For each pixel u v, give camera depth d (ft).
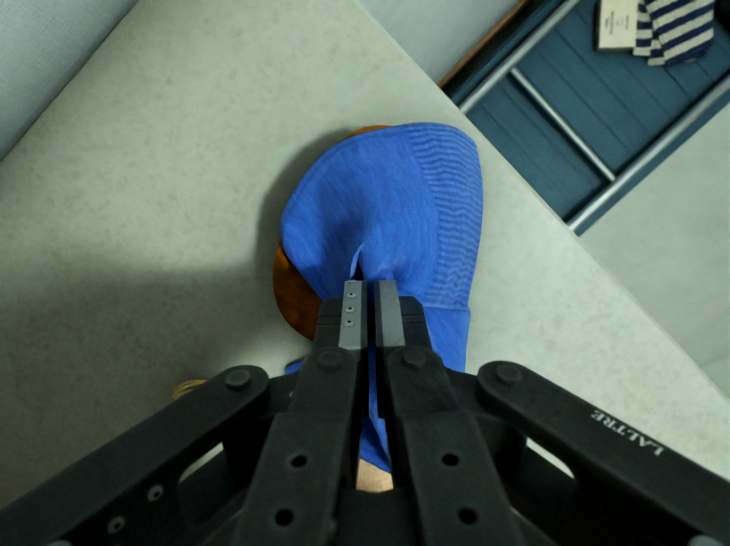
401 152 0.498
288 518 0.195
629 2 2.768
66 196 0.633
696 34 2.770
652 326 0.605
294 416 0.244
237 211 0.621
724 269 3.425
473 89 2.959
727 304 3.455
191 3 0.591
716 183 3.352
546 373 0.622
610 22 2.788
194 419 0.265
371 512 0.211
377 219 0.441
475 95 2.837
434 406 0.269
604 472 0.227
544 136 2.968
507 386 0.284
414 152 0.500
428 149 0.504
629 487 0.218
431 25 1.850
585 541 0.251
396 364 0.307
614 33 2.794
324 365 0.302
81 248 0.641
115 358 0.659
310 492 0.199
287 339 0.639
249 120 0.605
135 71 0.606
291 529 0.184
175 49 0.599
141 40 0.600
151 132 0.615
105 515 0.217
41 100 0.619
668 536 0.209
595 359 0.616
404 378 0.294
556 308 0.610
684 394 0.614
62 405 0.673
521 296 0.611
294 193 0.529
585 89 2.916
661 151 2.934
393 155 0.494
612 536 0.235
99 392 0.667
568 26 2.876
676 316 3.490
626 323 0.607
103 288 0.647
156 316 0.647
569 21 2.872
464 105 2.845
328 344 0.360
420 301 0.461
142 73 0.606
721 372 3.521
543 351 0.619
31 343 0.664
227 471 0.308
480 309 0.617
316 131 0.601
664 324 3.503
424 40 1.956
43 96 0.616
